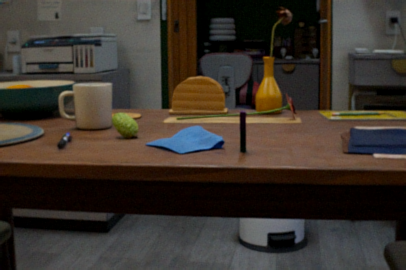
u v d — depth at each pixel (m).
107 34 2.976
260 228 2.669
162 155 0.943
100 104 1.207
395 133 1.016
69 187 0.967
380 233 2.851
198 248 2.705
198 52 4.456
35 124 1.317
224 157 0.921
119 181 0.952
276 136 1.113
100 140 1.091
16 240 2.803
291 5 4.632
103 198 0.961
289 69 4.217
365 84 2.763
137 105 3.251
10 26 3.288
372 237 2.796
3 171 0.915
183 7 4.191
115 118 1.108
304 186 0.909
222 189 0.929
